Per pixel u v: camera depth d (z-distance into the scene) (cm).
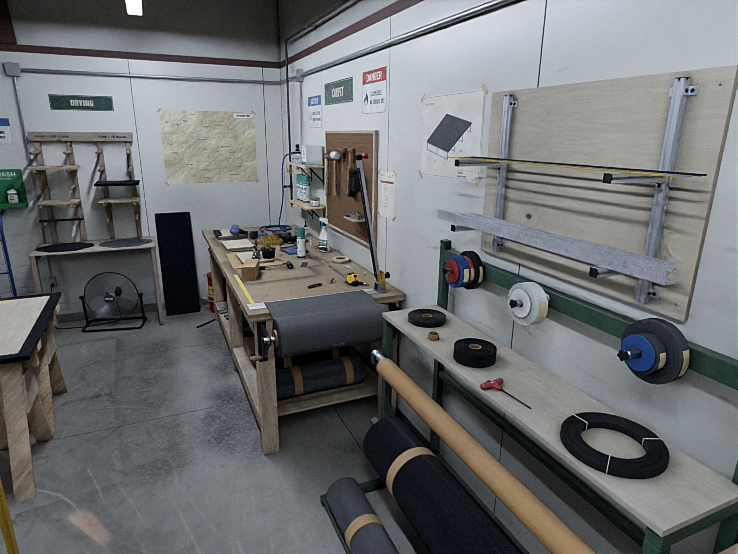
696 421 133.2
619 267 125.4
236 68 474.8
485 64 198.5
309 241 420.1
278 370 300.5
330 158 357.5
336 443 292.2
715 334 126.0
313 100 404.3
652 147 134.4
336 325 244.7
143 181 467.8
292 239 415.5
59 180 439.7
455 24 214.2
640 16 135.5
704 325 128.4
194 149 478.5
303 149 392.1
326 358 332.0
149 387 354.0
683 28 125.2
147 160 464.4
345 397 305.2
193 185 487.1
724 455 127.2
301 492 252.1
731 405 124.3
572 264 165.2
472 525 168.7
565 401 155.4
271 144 507.6
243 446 288.5
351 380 313.1
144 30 436.2
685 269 129.6
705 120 120.9
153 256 447.2
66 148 435.4
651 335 129.4
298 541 221.8
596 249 141.0
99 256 469.5
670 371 127.1
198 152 480.8
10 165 422.1
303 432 302.6
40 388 297.4
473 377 170.2
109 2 420.5
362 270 332.8
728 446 126.1
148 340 433.5
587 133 153.8
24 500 244.6
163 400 337.0
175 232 485.0
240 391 349.7
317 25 378.3
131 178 459.5
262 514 237.3
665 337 127.4
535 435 139.5
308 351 243.8
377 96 292.7
